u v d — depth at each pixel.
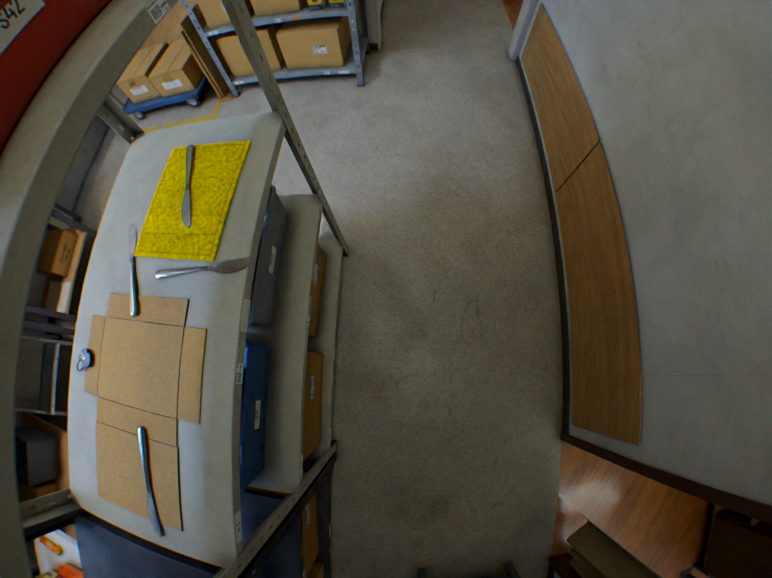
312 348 1.157
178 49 1.372
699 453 0.490
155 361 0.430
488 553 1.052
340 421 1.208
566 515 1.089
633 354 0.799
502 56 1.777
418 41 1.801
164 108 1.676
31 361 1.071
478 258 1.391
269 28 1.289
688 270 0.604
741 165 0.417
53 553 0.536
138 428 0.392
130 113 1.516
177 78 1.376
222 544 0.358
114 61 0.162
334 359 1.166
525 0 1.363
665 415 0.634
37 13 0.107
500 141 1.567
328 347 1.159
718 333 0.499
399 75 1.696
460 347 1.291
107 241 0.490
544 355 1.281
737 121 0.403
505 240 1.415
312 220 0.889
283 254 0.862
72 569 0.502
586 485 1.124
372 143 1.550
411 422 1.211
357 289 1.350
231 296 0.464
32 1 0.096
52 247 1.109
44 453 0.820
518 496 1.123
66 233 1.162
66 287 1.172
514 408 1.224
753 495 0.314
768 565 0.519
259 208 0.505
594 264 1.050
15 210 0.111
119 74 0.172
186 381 0.424
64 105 0.134
